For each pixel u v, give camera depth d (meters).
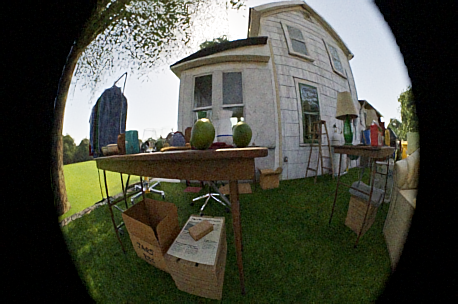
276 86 2.409
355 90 2.236
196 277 0.364
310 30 2.200
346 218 0.649
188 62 2.189
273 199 1.656
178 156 0.255
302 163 2.503
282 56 2.354
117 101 0.717
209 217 0.779
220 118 0.690
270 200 1.638
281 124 2.469
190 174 0.282
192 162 0.280
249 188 2.173
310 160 2.483
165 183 2.444
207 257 0.427
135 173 0.290
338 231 0.625
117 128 0.777
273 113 2.415
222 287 0.452
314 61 2.301
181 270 0.365
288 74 2.375
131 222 0.440
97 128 0.476
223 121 0.681
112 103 0.645
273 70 2.385
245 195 1.881
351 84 2.233
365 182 1.158
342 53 2.154
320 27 2.126
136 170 0.289
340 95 0.622
